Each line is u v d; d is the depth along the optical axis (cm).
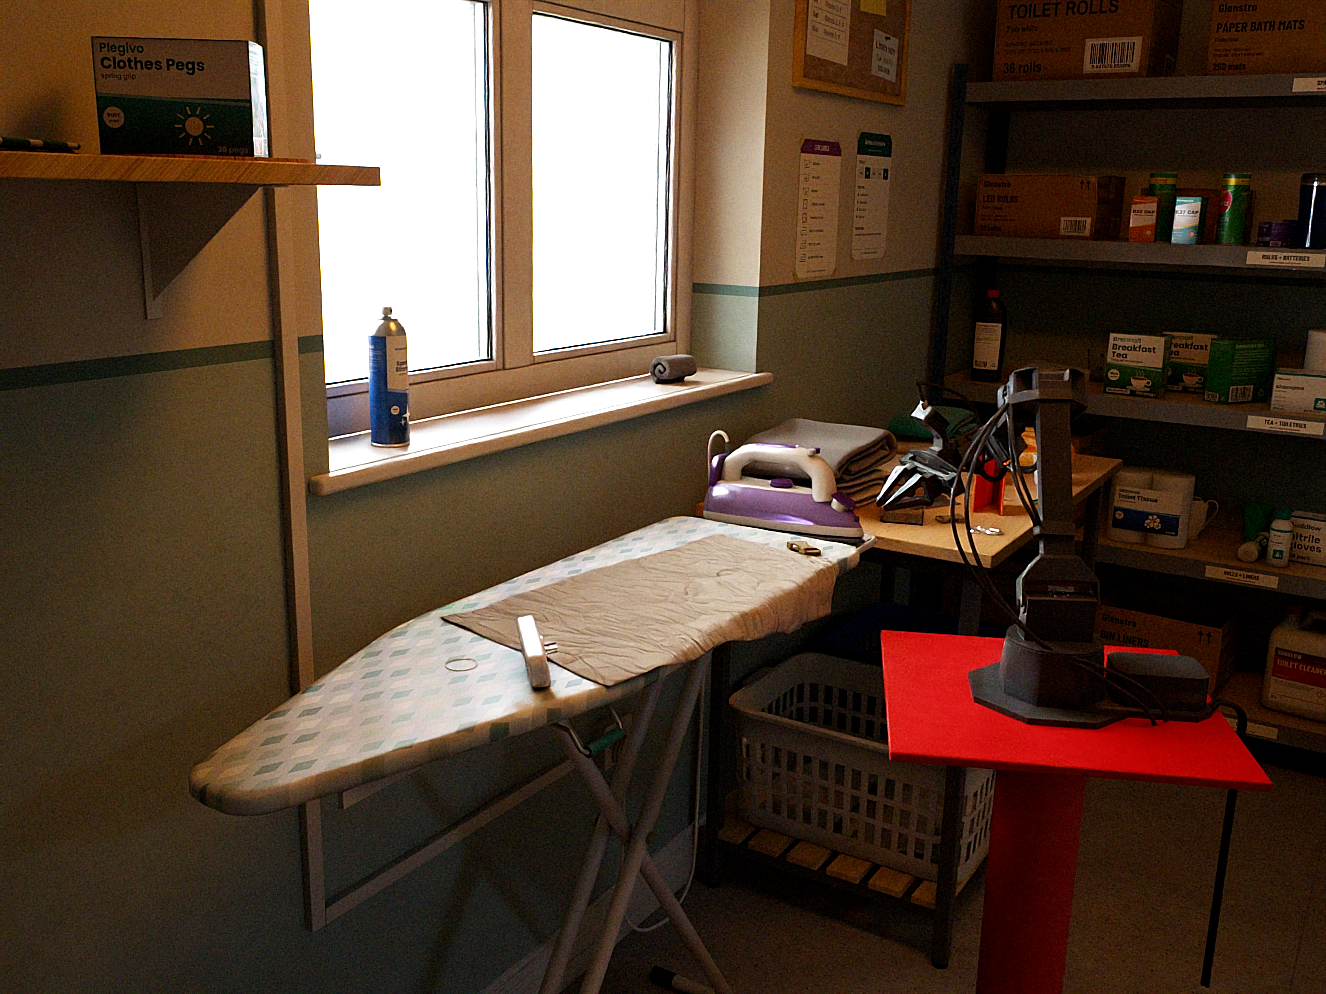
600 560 189.8
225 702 155.1
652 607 168.4
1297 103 323.9
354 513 169.3
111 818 143.4
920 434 289.6
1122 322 359.6
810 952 243.7
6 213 122.8
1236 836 292.2
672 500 241.5
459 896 201.9
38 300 126.9
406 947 192.3
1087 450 344.7
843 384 303.5
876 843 249.2
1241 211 310.9
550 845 222.6
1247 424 308.8
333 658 169.9
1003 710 157.7
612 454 221.2
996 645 182.2
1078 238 329.3
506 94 207.3
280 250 150.1
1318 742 314.1
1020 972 168.0
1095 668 158.1
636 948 243.8
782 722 253.2
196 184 128.9
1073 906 261.7
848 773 248.9
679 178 257.2
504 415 207.6
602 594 173.4
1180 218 312.6
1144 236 318.4
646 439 230.2
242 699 157.3
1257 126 331.7
